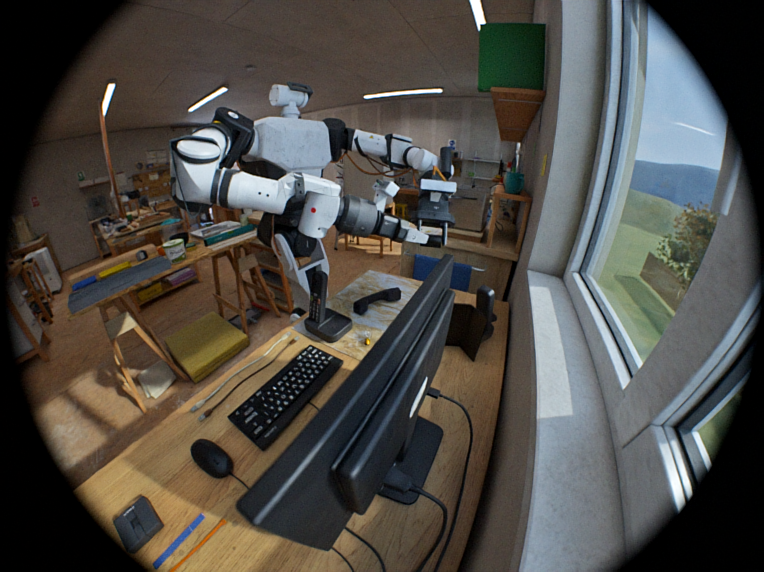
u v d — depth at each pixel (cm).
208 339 152.3
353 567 22.3
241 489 31.3
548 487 19.0
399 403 20.5
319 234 49.6
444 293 38.7
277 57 199.0
